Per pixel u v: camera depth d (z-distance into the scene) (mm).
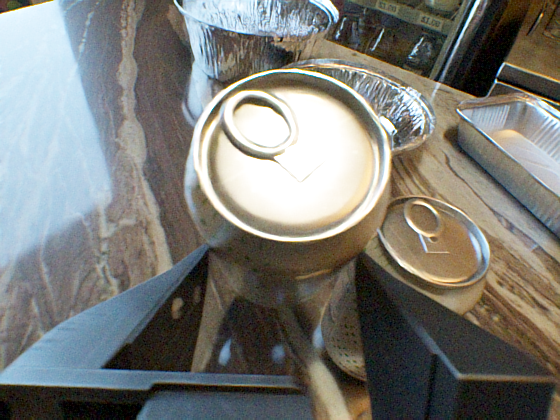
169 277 112
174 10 618
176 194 335
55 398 65
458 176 409
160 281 109
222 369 237
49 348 75
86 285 264
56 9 562
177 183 345
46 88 420
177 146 381
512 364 76
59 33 512
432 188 389
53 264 271
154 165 357
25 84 420
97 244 288
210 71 476
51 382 65
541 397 72
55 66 453
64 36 508
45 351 74
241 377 69
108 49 499
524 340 280
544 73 621
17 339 233
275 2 560
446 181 400
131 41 523
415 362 88
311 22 541
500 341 84
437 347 81
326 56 573
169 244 297
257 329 258
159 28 563
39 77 433
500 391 72
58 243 284
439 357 79
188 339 122
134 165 353
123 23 559
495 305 298
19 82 421
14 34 494
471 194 391
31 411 65
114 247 288
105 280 268
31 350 74
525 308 300
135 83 451
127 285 268
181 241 301
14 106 390
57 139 364
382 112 462
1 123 369
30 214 299
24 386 64
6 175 324
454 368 74
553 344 281
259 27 584
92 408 68
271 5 564
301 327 264
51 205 308
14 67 440
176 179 348
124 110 410
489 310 294
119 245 290
